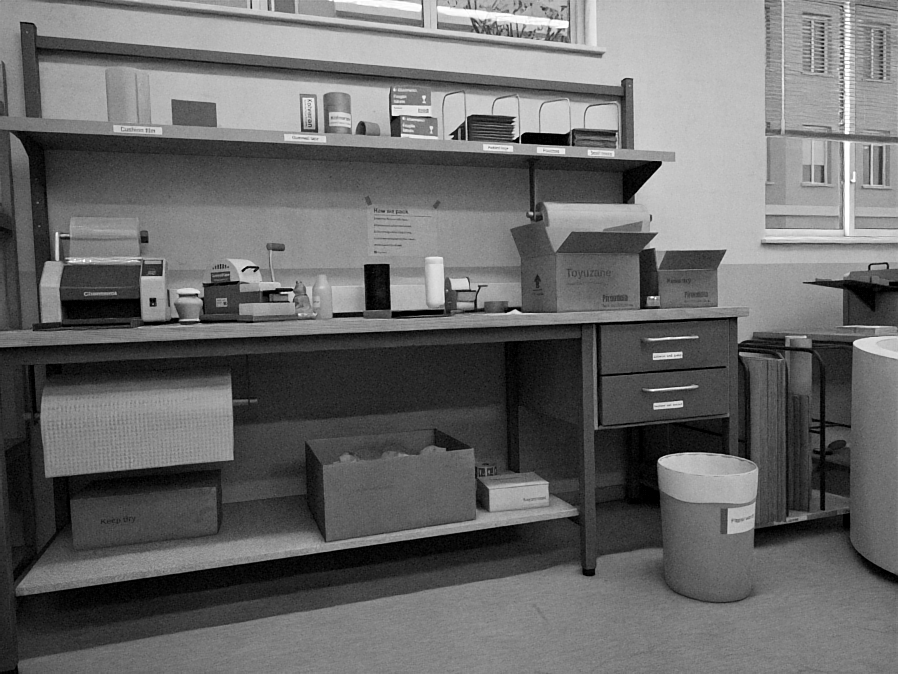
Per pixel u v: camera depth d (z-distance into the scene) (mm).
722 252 2389
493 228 2814
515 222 2845
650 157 2642
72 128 1997
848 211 3577
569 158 2648
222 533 2100
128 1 2313
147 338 1720
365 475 2021
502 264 2834
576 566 2300
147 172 2382
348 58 2591
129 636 1894
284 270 2548
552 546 2495
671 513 2053
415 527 2085
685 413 2279
